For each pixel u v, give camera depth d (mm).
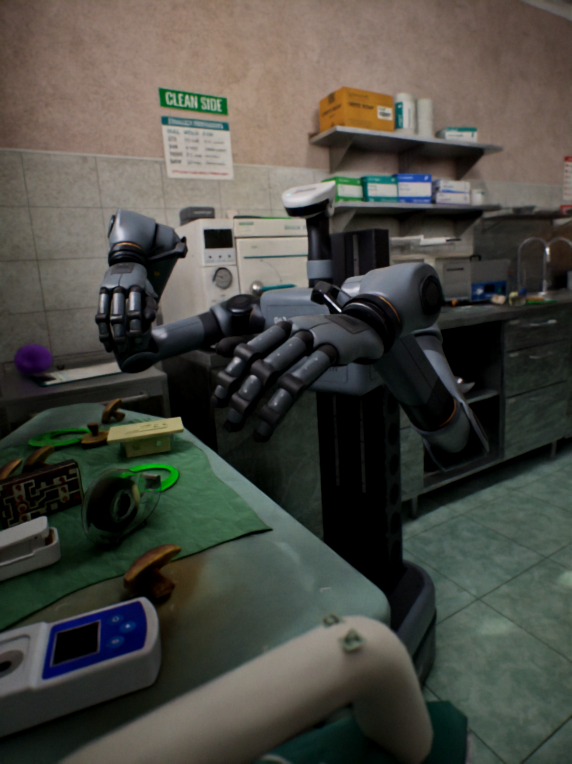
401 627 1149
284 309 1082
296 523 513
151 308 698
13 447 819
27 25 1604
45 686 292
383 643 213
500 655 1347
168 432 734
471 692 1237
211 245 1426
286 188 2180
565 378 2494
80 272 1782
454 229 2779
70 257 1758
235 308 1162
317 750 222
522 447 2370
